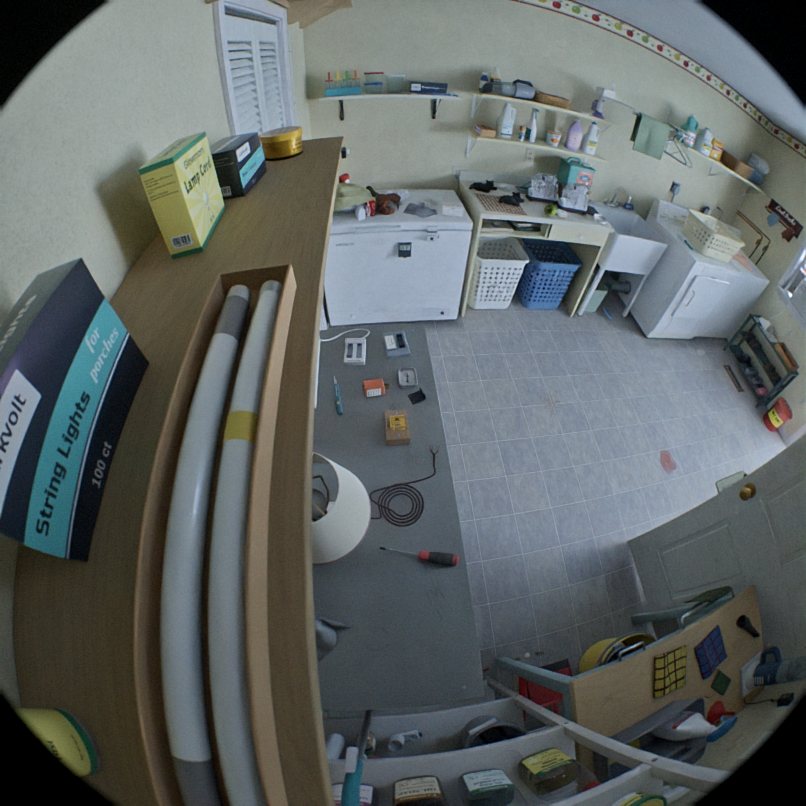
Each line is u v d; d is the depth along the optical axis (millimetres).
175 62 335
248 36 617
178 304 329
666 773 194
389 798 447
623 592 1506
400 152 2020
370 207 1845
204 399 225
